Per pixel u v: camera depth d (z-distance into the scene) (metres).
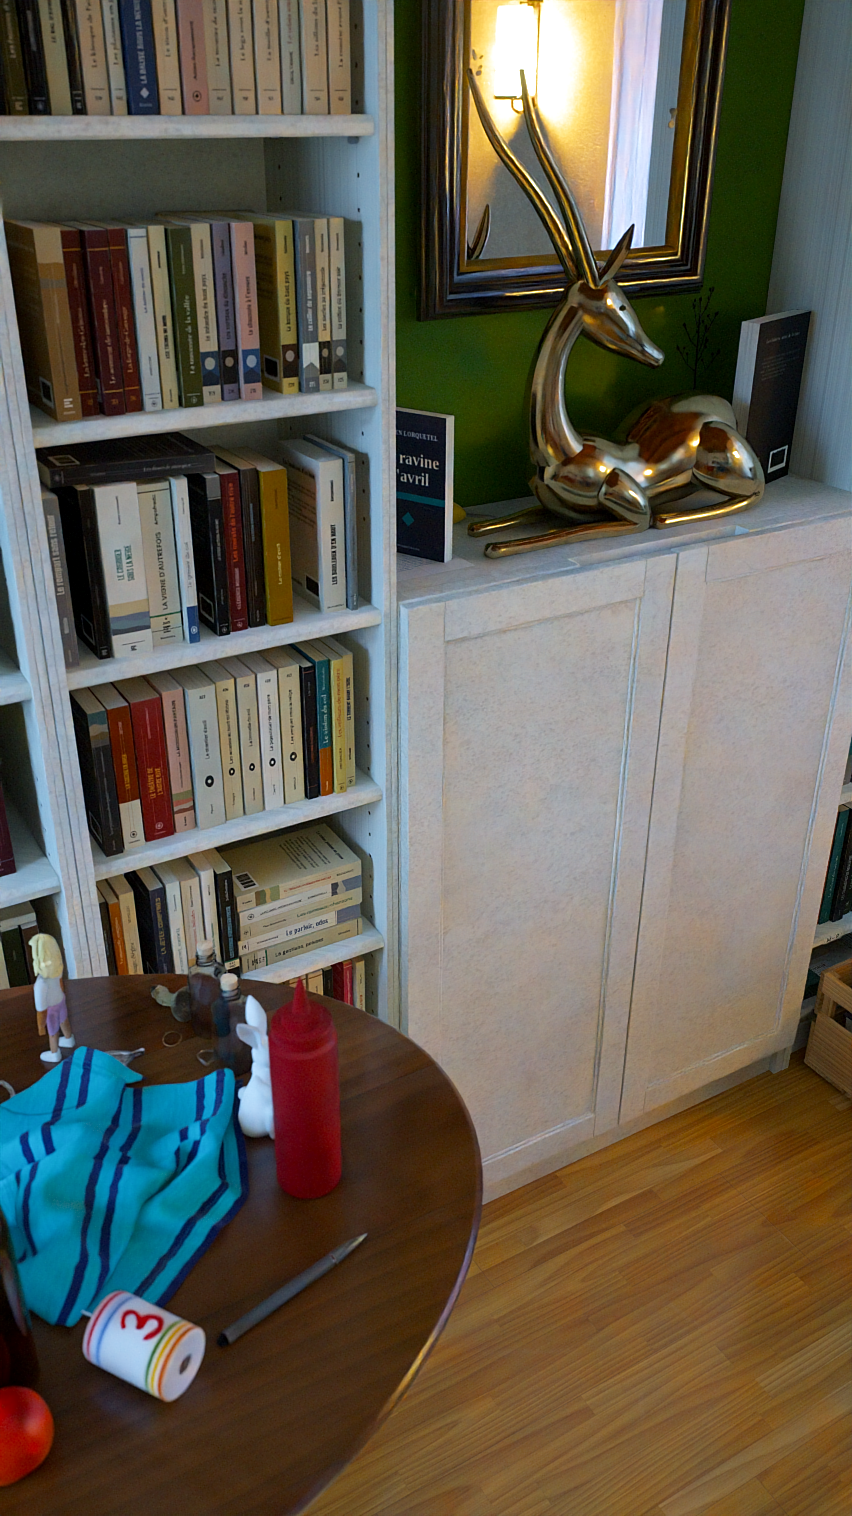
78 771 1.299
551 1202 1.996
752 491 1.709
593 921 1.804
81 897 1.365
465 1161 1.071
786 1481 1.593
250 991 1.274
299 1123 0.992
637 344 1.551
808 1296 1.840
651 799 1.755
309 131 1.159
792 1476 1.599
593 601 1.542
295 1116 0.989
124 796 1.370
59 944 1.453
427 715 1.481
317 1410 0.867
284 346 1.256
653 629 1.615
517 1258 1.899
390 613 1.419
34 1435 0.811
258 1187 1.045
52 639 1.227
